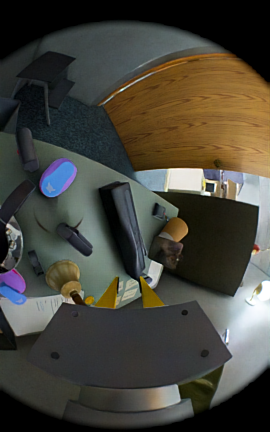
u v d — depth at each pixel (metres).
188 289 0.659
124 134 1.001
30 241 0.167
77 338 0.053
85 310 0.084
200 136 0.583
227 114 0.300
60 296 0.221
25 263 0.163
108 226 0.285
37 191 0.161
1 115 0.223
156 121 0.709
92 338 0.055
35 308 0.176
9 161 0.111
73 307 0.086
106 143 1.000
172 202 0.926
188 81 0.270
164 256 0.395
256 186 1.758
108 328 0.066
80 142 0.828
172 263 0.371
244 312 0.297
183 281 0.780
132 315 0.080
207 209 0.709
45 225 0.183
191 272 0.746
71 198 0.208
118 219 0.247
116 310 0.086
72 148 0.800
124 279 0.381
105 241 0.289
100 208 0.259
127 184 0.242
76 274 0.222
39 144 0.137
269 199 1.118
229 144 0.457
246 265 0.444
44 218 0.179
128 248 0.279
